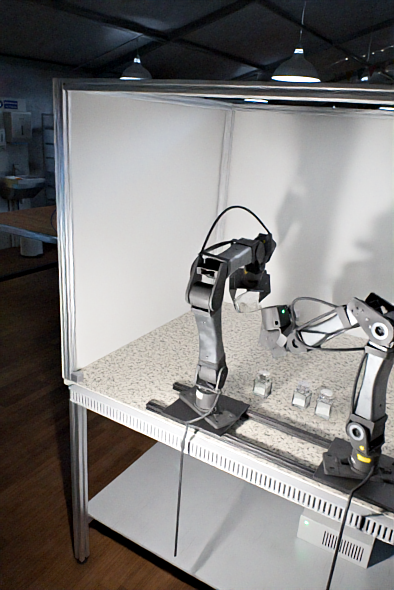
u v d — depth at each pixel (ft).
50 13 15.254
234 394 4.971
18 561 5.902
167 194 5.903
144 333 6.191
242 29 20.605
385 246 6.108
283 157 6.484
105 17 16.504
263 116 6.479
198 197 6.554
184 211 6.330
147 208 5.619
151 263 5.953
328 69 31.456
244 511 5.956
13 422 8.583
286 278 6.922
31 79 18.957
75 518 5.704
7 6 14.187
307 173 6.374
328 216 6.379
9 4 14.105
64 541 6.246
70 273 4.672
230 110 6.585
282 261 6.885
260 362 5.687
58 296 14.646
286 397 4.986
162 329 6.400
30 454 7.810
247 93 3.235
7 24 15.252
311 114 6.059
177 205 6.152
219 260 3.937
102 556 6.072
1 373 10.151
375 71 34.366
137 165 5.282
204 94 3.398
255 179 6.771
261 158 6.646
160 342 6.019
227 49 22.965
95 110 4.560
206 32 20.092
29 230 11.709
